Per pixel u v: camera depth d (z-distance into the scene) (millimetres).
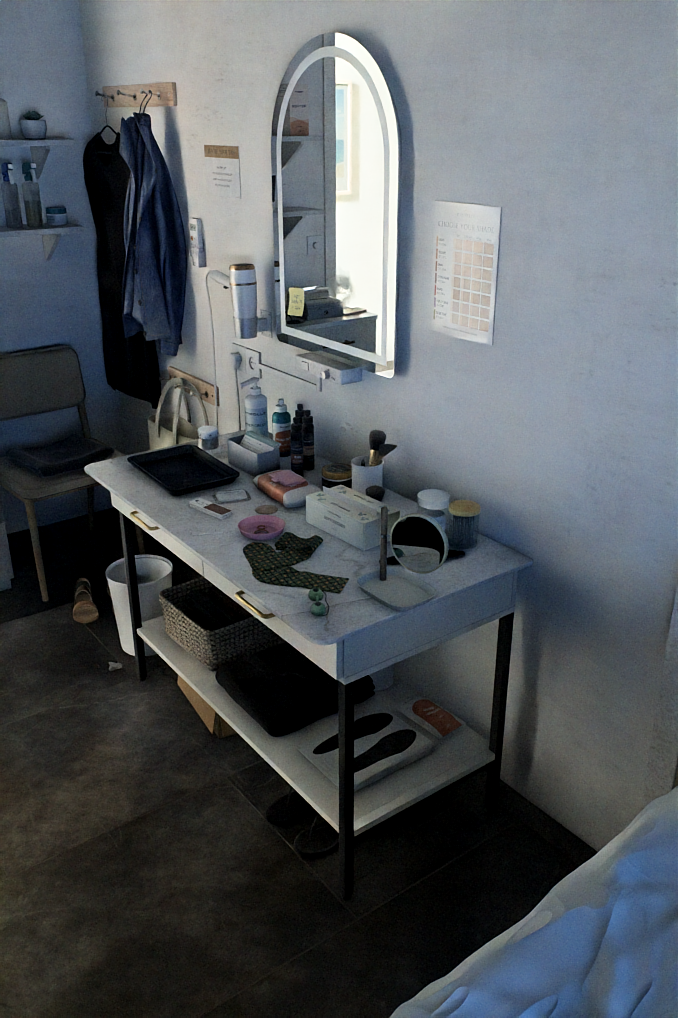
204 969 1922
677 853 1043
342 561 2035
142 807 2373
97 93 3159
